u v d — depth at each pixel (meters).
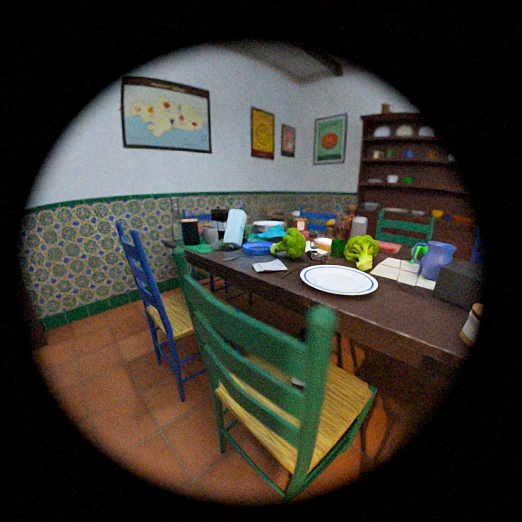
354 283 0.701
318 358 0.224
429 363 0.455
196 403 1.058
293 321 1.769
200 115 2.052
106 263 1.833
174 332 0.939
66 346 1.418
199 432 0.908
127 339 1.544
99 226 1.713
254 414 0.425
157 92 1.692
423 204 2.275
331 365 0.742
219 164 2.394
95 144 1.510
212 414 1.000
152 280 0.785
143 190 1.903
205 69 1.916
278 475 0.726
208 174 2.333
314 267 0.818
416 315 0.510
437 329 0.447
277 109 2.762
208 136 2.188
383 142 2.379
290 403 0.311
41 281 1.477
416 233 2.100
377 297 0.613
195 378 1.218
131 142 1.696
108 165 1.634
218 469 0.752
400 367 1.232
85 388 1.087
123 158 1.700
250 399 0.416
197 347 1.479
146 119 1.716
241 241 1.155
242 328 0.313
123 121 1.586
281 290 0.697
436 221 1.909
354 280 0.725
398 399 1.016
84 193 1.568
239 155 2.551
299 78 2.879
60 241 1.523
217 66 1.988
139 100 1.615
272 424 0.391
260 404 0.405
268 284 0.736
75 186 1.504
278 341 0.269
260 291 0.866
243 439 0.880
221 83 2.094
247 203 2.842
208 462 0.778
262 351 0.297
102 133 1.518
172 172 2.046
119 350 1.424
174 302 1.202
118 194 1.760
